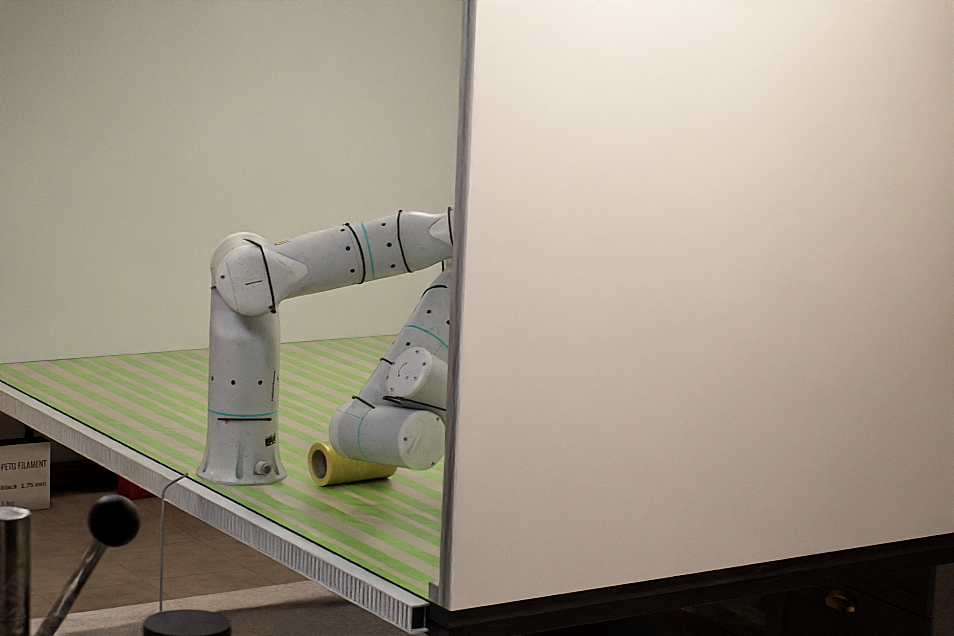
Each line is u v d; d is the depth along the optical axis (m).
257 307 3.763
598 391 3.287
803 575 3.604
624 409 3.320
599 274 3.251
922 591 4.539
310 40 5.084
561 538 3.296
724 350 3.408
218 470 3.876
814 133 3.433
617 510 3.346
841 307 3.527
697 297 3.361
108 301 4.918
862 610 4.697
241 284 3.751
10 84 4.708
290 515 3.686
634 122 3.239
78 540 6.387
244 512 3.703
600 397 3.291
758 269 3.418
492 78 3.091
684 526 3.425
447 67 5.298
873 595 4.665
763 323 3.442
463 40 3.089
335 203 5.193
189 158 4.967
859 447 3.601
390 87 5.222
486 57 3.080
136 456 4.051
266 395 3.872
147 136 4.902
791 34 3.374
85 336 4.902
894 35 3.490
